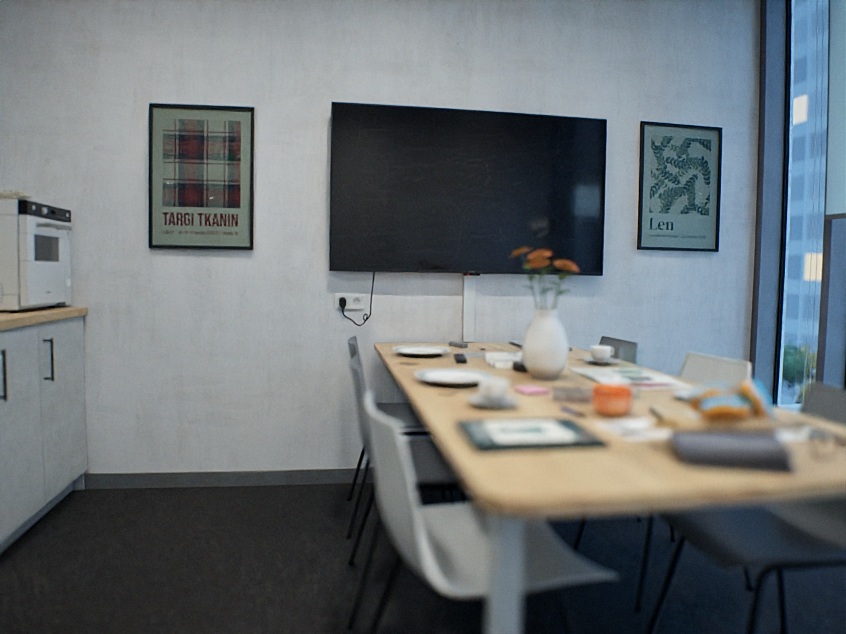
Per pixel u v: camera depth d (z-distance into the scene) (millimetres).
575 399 1694
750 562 1294
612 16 3246
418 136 3062
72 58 2836
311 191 3059
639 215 3325
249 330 3056
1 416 2138
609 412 1527
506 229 3165
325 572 2208
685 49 3325
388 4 3055
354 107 3002
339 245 3036
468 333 3212
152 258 2959
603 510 979
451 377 2058
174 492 2971
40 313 2442
